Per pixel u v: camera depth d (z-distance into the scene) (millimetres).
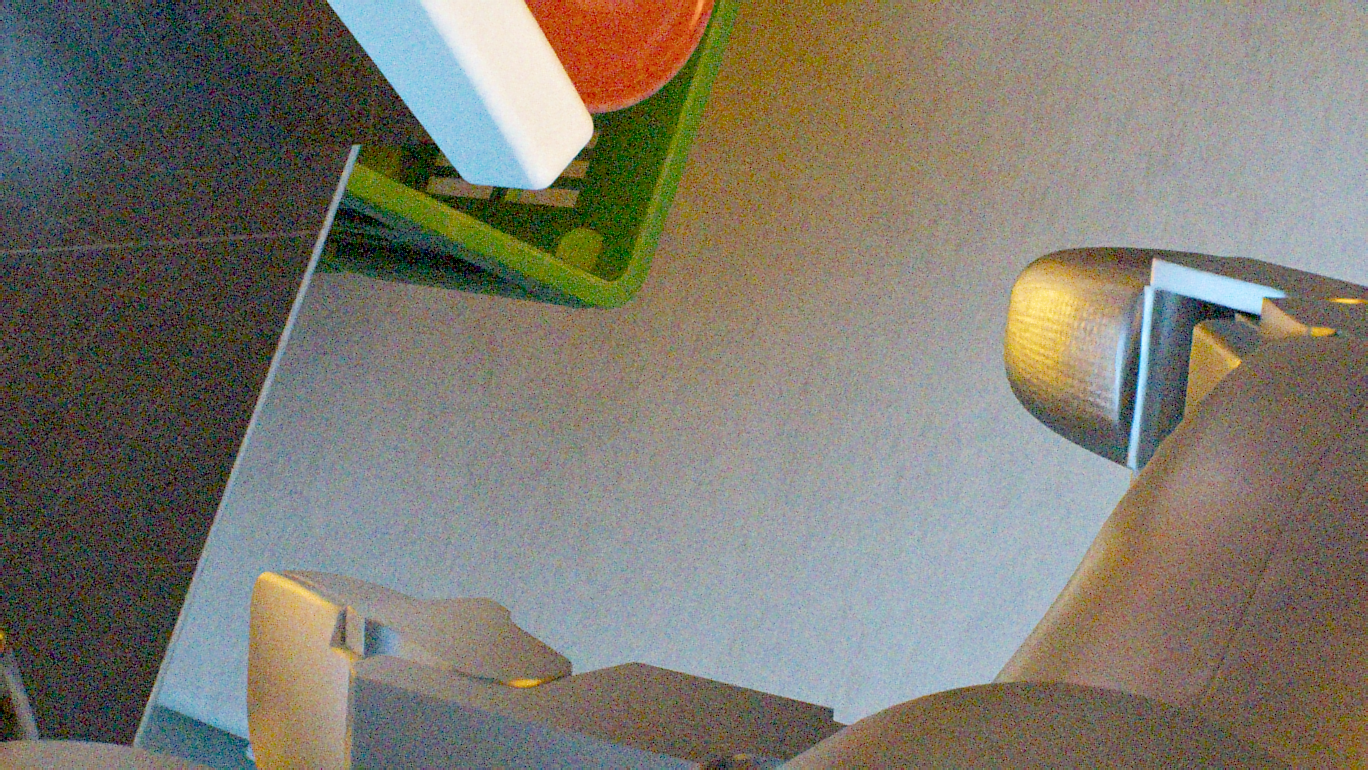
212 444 553
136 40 535
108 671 544
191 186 545
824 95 1257
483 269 1079
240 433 556
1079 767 188
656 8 995
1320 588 225
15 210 524
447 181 1437
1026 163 1156
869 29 1251
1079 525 1072
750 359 1233
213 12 533
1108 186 1120
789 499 1187
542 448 1312
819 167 1243
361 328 1447
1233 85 1091
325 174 561
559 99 482
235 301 552
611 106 987
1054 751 190
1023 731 194
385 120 522
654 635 1217
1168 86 1115
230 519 1473
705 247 1279
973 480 1118
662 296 1289
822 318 1210
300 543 1422
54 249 529
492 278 1075
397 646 270
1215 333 310
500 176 491
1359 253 1022
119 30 532
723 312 1256
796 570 1170
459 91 477
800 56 1277
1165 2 1131
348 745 258
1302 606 223
